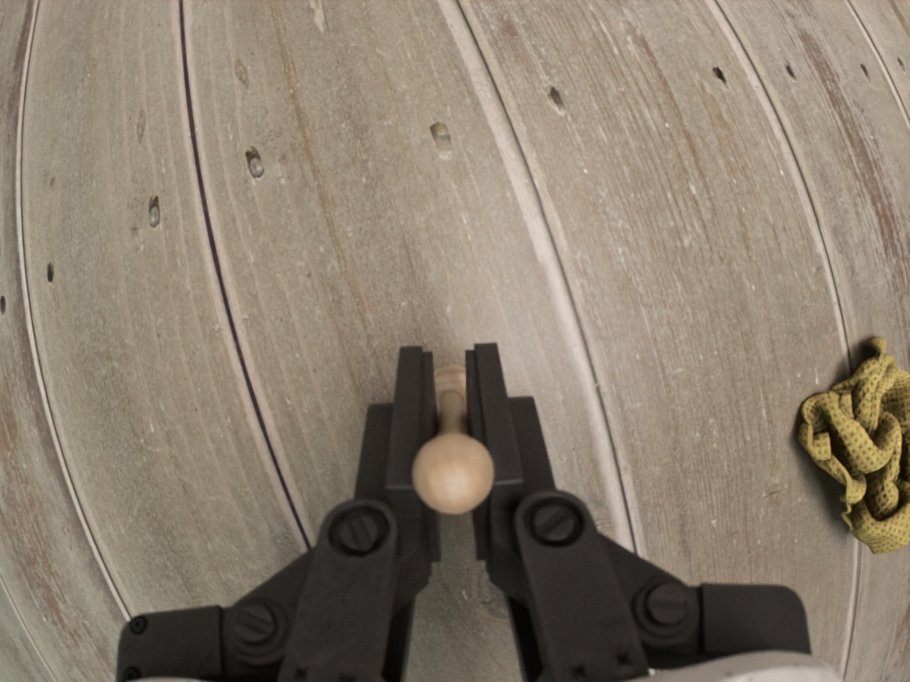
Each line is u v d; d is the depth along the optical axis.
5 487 0.177
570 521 0.061
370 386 0.170
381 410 0.091
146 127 0.171
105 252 0.172
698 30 0.164
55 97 0.172
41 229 0.173
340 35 0.168
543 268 0.168
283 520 0.172
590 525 0.060
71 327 0.173
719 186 0.165
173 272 0.171
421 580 0.071
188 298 0.171
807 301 0.165
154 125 0.171
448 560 0.170
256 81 0.169
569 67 0.166
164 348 0.172
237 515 0.172
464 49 0.167
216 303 0.171
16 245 0.174
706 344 0.166
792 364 0.165
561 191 0.167
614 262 0.167
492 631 0.170
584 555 0.056
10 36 0.174
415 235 0.169
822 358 0.165
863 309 0.164
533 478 0.074
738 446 0.166
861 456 0.140
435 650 0.171
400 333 0.169
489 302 0.168
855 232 0.163
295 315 0.170
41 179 0.173
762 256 0.165
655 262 0.166
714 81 0.164
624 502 0.168
